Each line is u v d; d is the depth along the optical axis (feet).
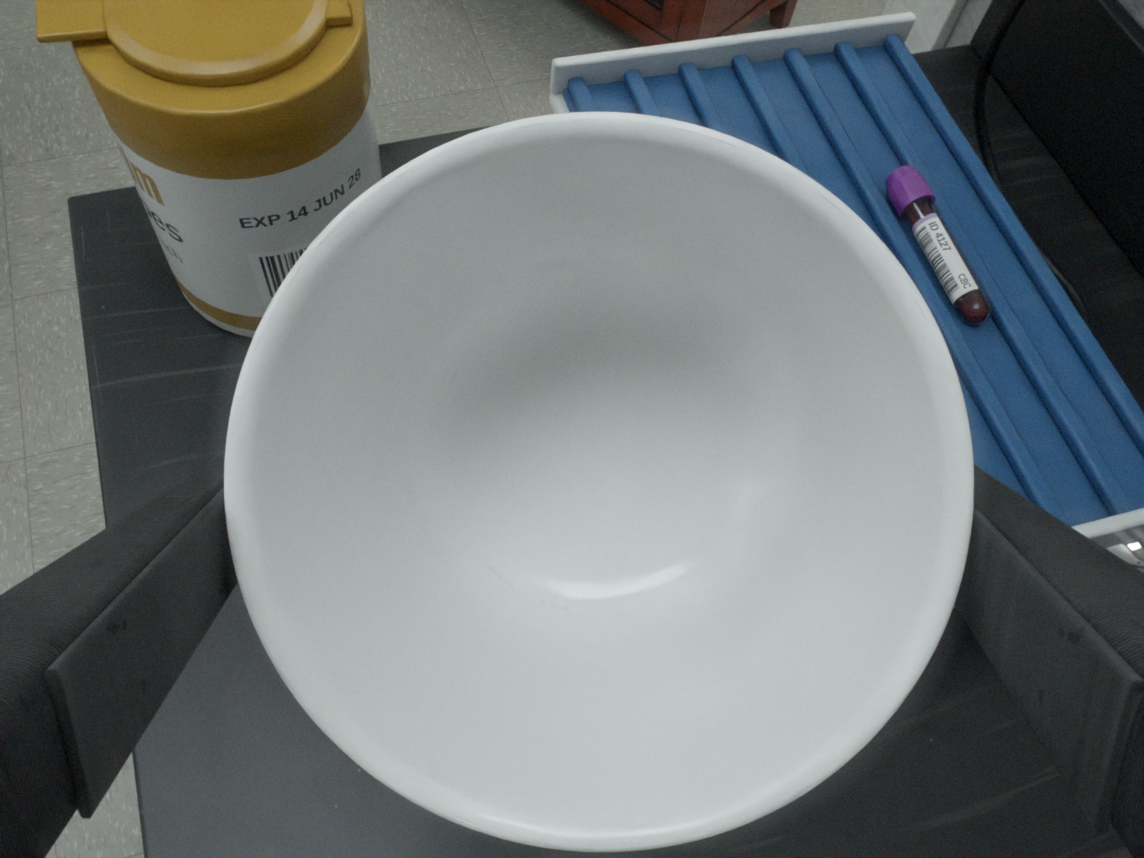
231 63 1.226
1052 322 1.352
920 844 1.359
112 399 1.593
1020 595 0.314
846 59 1.558
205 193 1.345
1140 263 1.904
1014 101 2.119
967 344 1.297
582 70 1.477
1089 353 1.308
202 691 1.380
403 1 6.599
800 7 6.916
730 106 1.509
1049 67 2.004
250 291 1.538
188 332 1.667
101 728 0.280
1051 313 1.360
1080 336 1.320
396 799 1.331
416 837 1.310
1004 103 2.125
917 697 1.462
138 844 3.970
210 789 1.318
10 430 4.817
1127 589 0.292
